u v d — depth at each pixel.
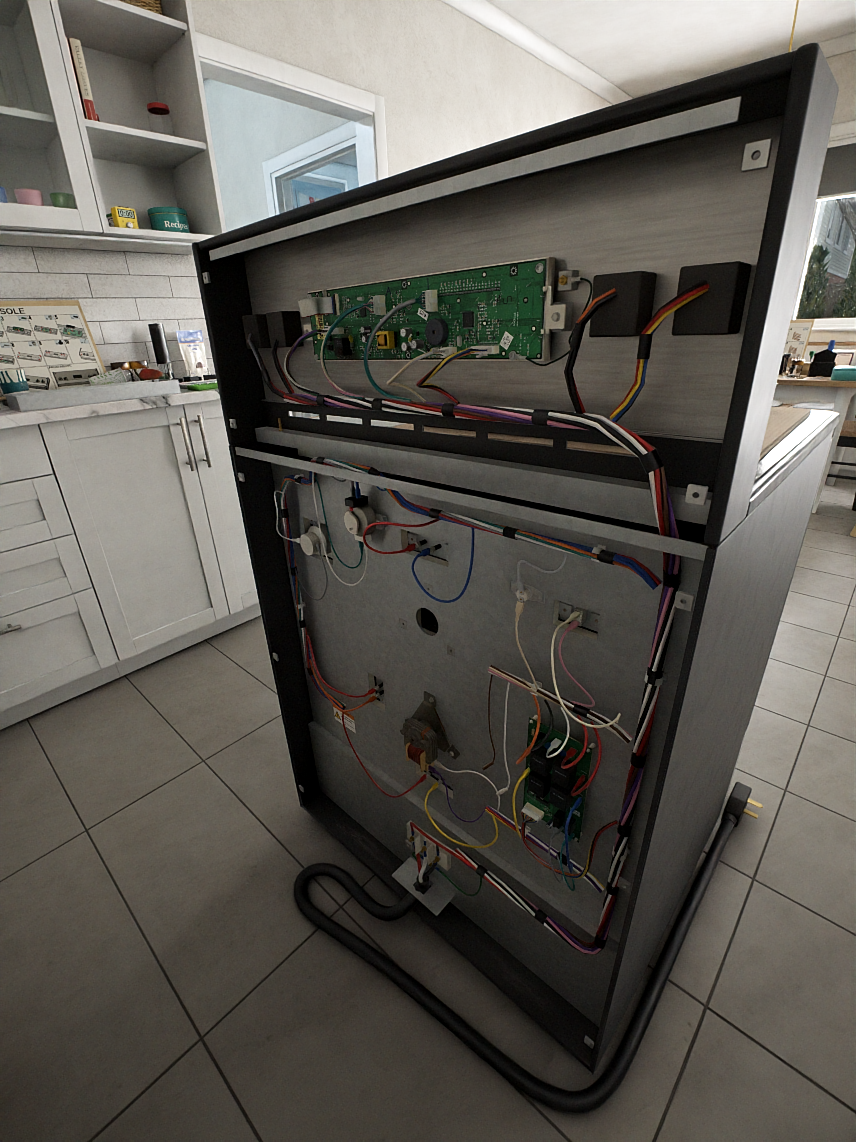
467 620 0.712
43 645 1.542
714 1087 0.758
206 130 1.711
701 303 0.379
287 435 0.818
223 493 1.839
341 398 0.675
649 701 0.529
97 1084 0.790
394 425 0.787
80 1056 0.824
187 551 1.798
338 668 1.015
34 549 1.453
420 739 0.822
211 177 1.775
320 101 2.313
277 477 0.930
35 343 1.720
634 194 0.411
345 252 0.644
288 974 0.931
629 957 0.668
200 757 1.442
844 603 2.054
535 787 0.686
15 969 0.948
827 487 3.474
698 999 0.864
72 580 1.547
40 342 1.730
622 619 0.546
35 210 1.452
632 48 3.257
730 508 0.384
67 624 1.576
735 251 0.379
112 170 1.799
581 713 0.599
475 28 2.792
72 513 1.500
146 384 1.550
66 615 1.567
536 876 0.802
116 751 1.473
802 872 1.057
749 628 0.652
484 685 0.734
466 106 2.895
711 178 0.373
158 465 1.651
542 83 3.294
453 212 0.525
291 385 0.816
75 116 1.457
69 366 1.782
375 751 1.027
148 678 1.796
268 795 1.310
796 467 0.590
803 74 0.270
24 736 1.544
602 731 0.615
